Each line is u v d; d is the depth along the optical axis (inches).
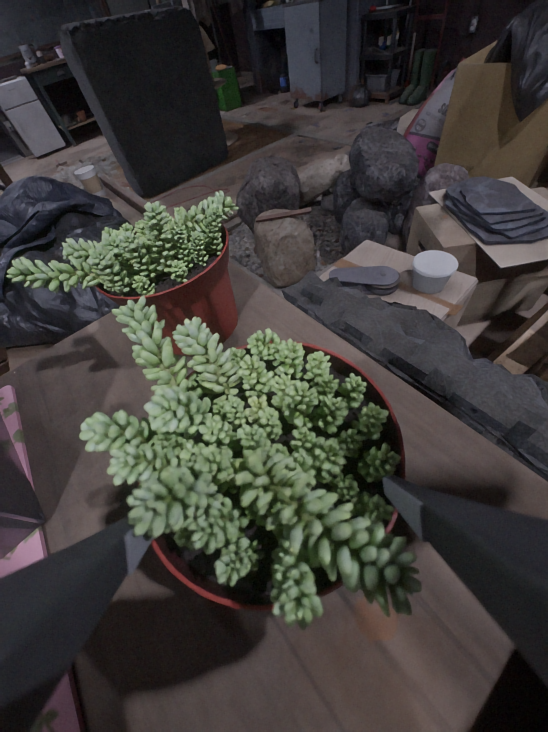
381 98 131.72
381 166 51.56
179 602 6.90
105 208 30.98
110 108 90.15
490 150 50.79
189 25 92.11
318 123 129.64
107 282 8.03
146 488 3.18
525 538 2.21
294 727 5.45
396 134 56.79
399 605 3.04
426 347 13.72
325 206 81.85
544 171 55.50
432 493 3.33
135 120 95.95
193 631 6.53
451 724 5.17
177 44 92.68
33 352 28.62
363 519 3.42
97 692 6.15
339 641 6.07
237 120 153.01
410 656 5.78
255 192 64.23
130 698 6.02
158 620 6.75
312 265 62.15
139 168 104.02
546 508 6.86
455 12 118.26
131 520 3.10
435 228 43.19
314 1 112.31
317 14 114.41
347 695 5.59
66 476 9.30
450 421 8.46
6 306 26.67
